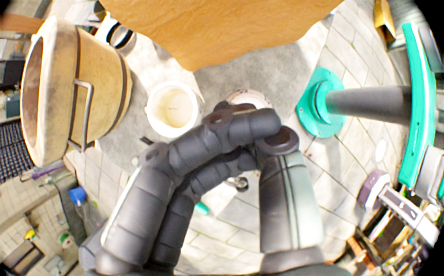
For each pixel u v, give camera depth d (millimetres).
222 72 272
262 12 112
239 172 82
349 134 854
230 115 64
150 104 218
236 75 271
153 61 281
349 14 537
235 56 248
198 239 1280
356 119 813
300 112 845
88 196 1416
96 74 158
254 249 1244
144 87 298
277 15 121
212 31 139
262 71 262
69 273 985
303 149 944
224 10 100
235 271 1408
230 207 1128
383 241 594
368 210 759
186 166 60
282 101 271
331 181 968
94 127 199
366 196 794
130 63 287
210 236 1246
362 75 702
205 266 1430
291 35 187
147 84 295
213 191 337
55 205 948
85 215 1396
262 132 58
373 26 463
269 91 270
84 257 739
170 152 58
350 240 1050
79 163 1290
